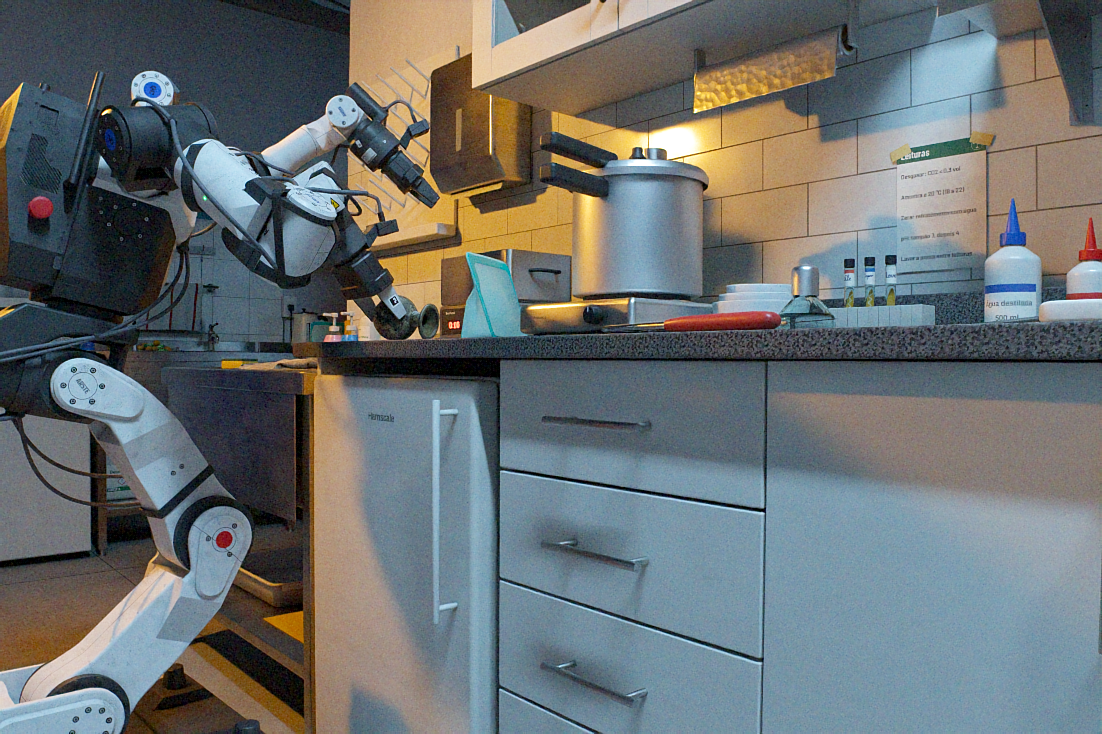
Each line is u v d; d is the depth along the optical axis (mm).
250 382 1958
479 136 2102
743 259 1665
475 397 1269
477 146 2108
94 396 1307
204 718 1541
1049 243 1242
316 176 1345
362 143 1731
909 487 776
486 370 2004
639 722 1033
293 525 4190
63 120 1259
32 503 3378
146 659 1397
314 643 1782
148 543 3872
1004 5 1164
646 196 1340
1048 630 684
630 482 1045
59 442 3445
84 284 1288
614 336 1023
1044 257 1248
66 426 3462
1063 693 674
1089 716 659
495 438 1292
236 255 1162
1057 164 1232
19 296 3539
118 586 3128
